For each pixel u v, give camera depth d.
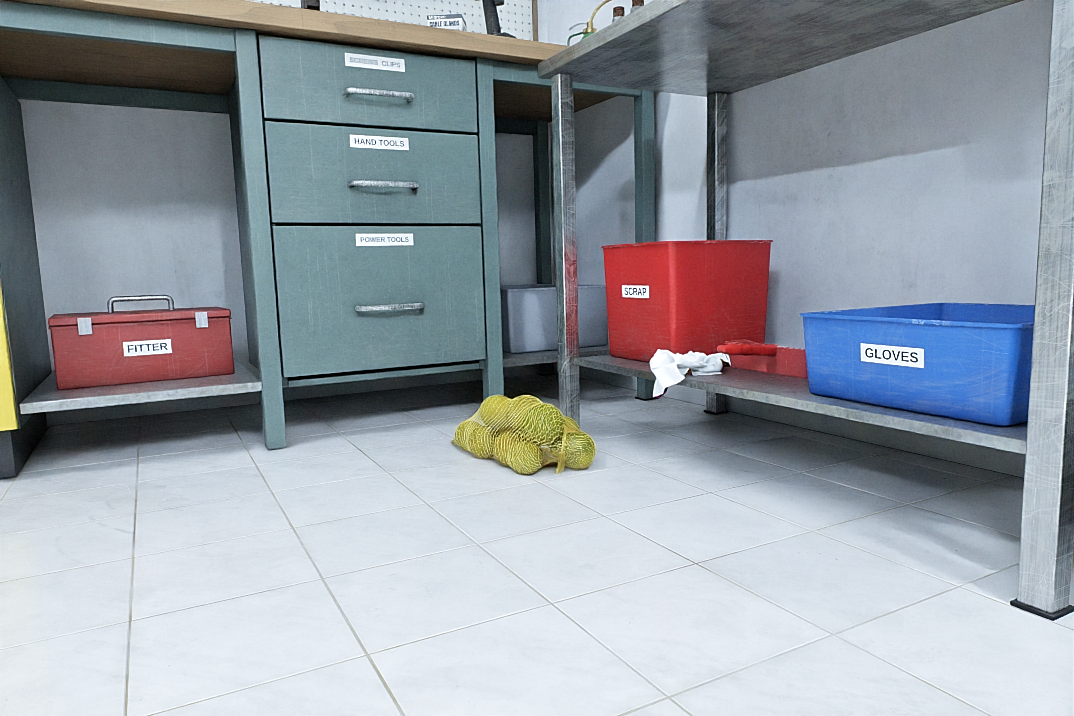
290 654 0.712
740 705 0.610
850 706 0.604
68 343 1.480
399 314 1.644
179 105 1.904
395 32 1.538
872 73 1.394
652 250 1.399
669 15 1.167
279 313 1.521
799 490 1.178
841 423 1.528
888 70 1.365
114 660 0.710
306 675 0.674
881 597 0.798
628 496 1.172
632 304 1.478
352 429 1.735
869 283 1.440
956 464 1.302
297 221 1.519
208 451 1.555
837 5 1.143
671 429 1.641
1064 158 0.694
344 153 1.551
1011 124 1.182
